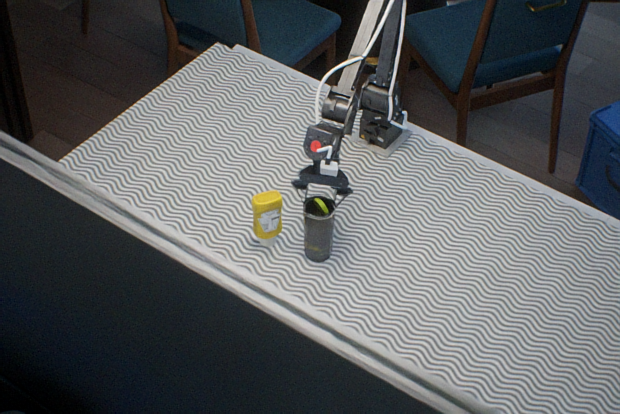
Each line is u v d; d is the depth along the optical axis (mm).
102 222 1645
